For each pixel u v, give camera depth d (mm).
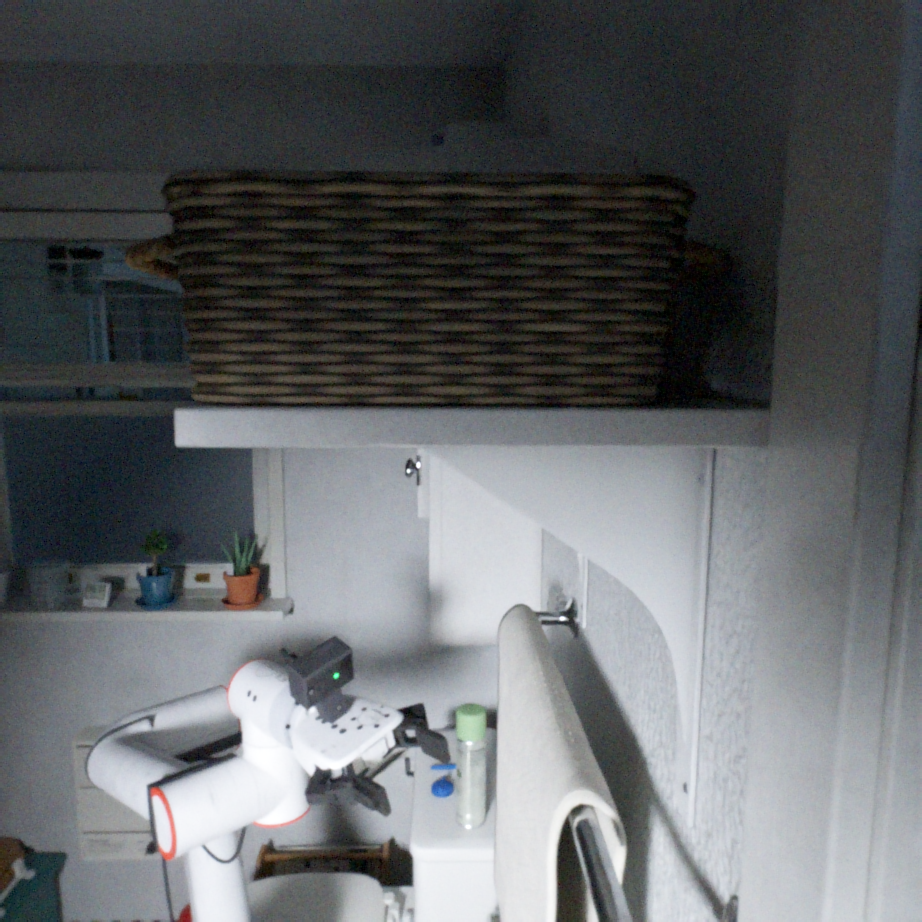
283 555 1988
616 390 357
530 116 1320
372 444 343
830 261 272
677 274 361
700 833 454
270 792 874
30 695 2045
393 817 2123
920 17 231
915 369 249
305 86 1836
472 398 358
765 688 326
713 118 434
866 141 249
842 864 273
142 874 2130
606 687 712
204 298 346
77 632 2023
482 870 1327
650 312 354
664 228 345
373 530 2001
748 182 384
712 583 435
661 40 536
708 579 441
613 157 517
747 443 347
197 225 339
